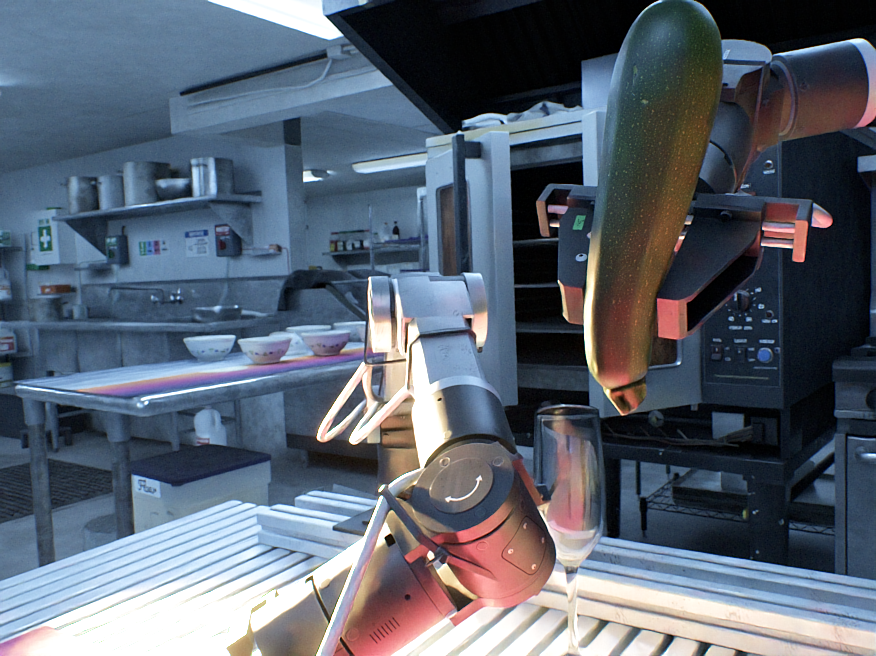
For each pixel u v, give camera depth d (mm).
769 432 1771
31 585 863
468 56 2954
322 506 997
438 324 550
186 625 746
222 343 2305
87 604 814
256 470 4621
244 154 4861
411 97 2696
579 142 1960
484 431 434
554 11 2708
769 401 1675
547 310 2702
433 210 2195
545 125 1962
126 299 5630
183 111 4103
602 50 2716
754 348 1685
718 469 1752
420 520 391
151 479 1882
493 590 403
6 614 788
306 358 2292
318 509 1001
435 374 500
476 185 1891
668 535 3233
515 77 2948
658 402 1716
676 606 681
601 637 688
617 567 743
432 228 2212
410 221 8818
